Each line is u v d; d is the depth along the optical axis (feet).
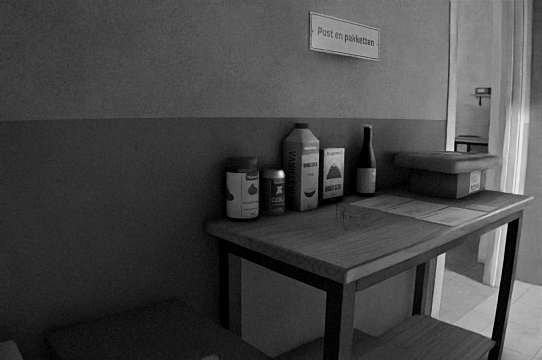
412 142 5.429
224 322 3.567
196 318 2.932
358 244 2.889
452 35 5.818
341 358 2.651
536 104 8.332
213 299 3.668
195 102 3.322
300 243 2.907
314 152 3.866
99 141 2.868
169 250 3.331
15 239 2.573
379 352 3.845
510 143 8.180
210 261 3.600
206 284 3.601
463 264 10.063
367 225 3.389
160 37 3.058
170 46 3.120
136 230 3.129
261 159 3.827
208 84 3.377
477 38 20.175
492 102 9.582
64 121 2.696
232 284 3.487
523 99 8.068
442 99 5.835
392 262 2.733
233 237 3.205
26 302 2.652
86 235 2.884
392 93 5.015
